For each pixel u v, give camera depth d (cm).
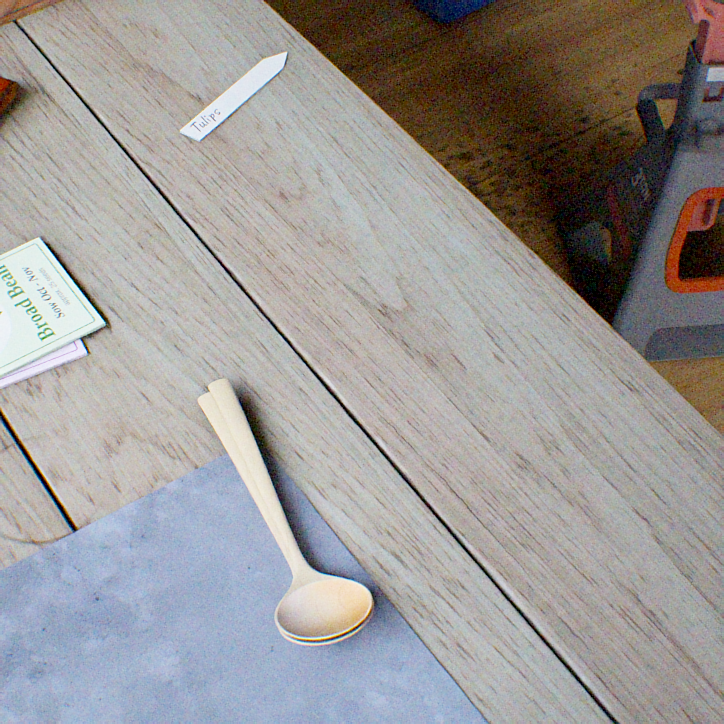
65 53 94.8
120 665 64.9
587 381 75.5
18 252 81.9
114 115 90.4
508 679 64.1
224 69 93.1
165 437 73.7
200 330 78.5
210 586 67.7
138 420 74.5
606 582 67.4
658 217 179.2
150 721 63.0
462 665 64.7
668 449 72.4
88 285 80.8
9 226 84.1
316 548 69.0
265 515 69.6
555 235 201.9
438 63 227.5
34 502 71.2
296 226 83.5
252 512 70.4
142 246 82.7
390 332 78.1
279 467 72.2
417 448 72.9
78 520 70.5
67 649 65.5
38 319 78.4
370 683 64.1
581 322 78.2
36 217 84.5
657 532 69.1
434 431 73.6
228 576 68.0
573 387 75.3
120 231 83.6
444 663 64.8
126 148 88.5
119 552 69.0
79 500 71.2
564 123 217.5
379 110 90.1
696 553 68.2
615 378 75.6
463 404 74.7
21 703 63.6
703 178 177.1
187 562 68.6
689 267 197.3
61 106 91.2
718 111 170.8
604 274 196.1
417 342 77.6
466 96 222.0
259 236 83.1
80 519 70.5
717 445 72.5
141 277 81.1
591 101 220.9
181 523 70.1
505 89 223.0
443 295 79.7
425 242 82.5
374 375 76.1
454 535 70.0
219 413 73.5
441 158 212.8
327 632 64.0
